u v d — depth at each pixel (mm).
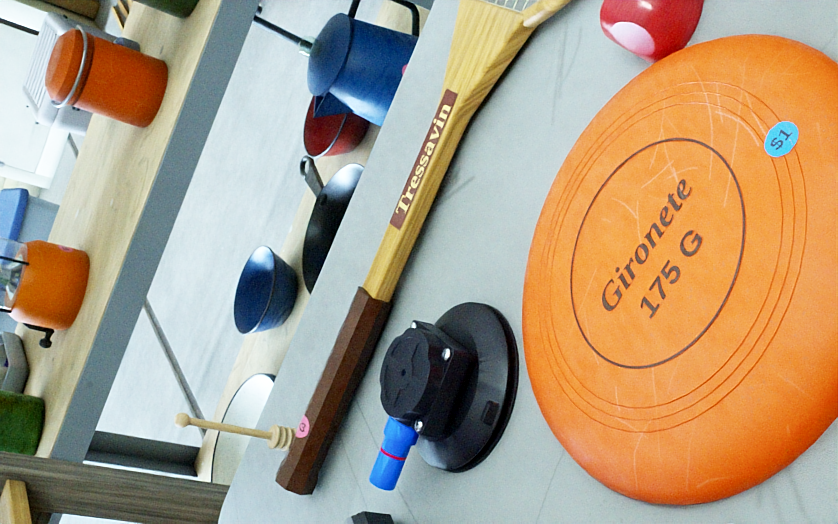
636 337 551
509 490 651
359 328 810
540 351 620
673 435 518
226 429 862
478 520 669
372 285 811
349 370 817
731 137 531
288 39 2866
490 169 757
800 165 493
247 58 3494
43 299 1305
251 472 961
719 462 499
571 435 585
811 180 487
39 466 1069
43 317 1321
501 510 653
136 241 1226
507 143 747
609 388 560
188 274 3453
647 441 532
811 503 474
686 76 574
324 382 823
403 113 888
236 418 1661
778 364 477
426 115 854
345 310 887
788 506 483
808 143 494
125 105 1240
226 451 1661
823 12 538
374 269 815
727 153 530
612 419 555
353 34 1344
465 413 676
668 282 542
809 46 532
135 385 3622
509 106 757
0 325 3779
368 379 827
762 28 570
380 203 883
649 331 545
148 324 3667
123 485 1104
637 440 537
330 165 1667
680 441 514
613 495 577
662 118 578
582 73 694
